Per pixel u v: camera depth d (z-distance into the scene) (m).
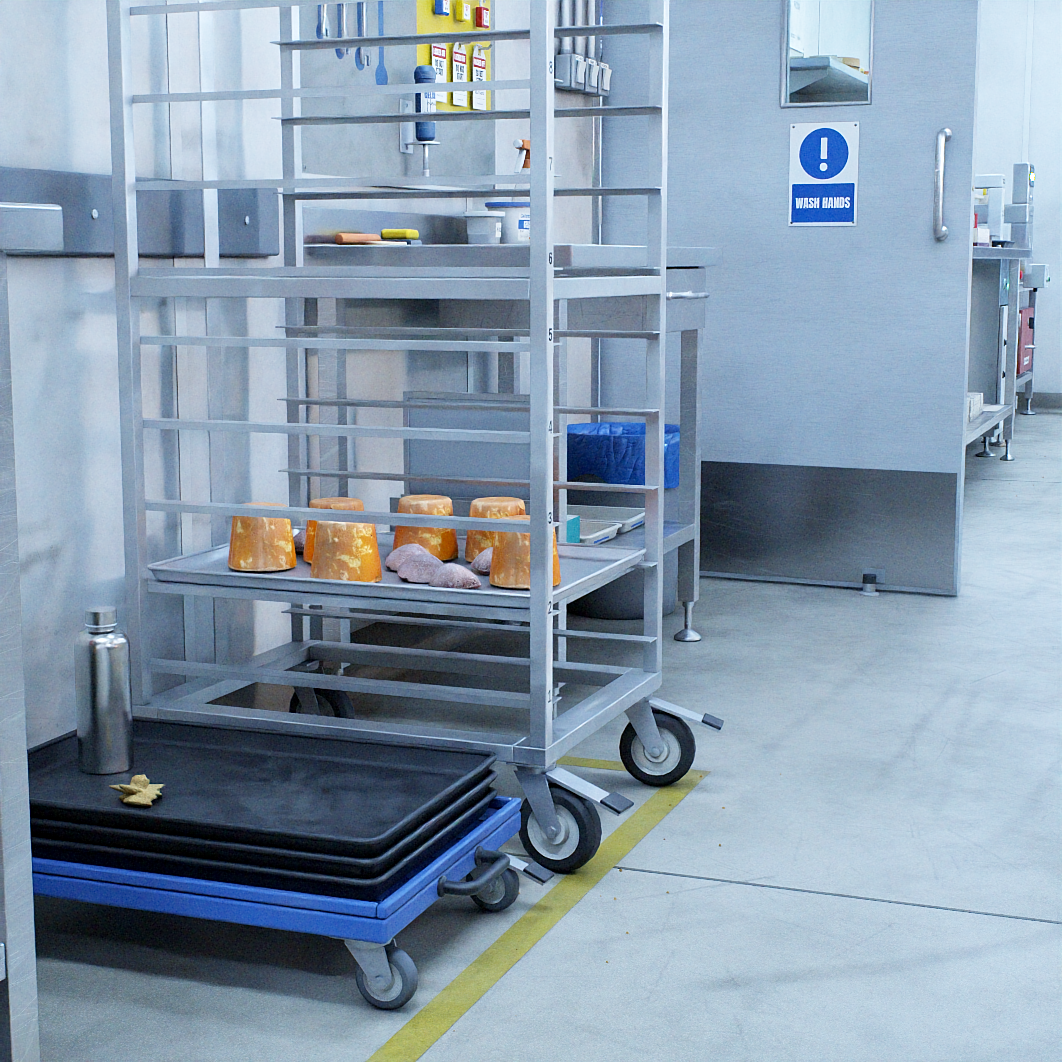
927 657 3.927
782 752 3.168
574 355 4.771
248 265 3.162
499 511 2.873
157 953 2.249
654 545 2.928
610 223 4.888
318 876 2.059
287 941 2.288
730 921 2.358
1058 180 10.047
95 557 2.777
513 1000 2.106
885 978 2.171
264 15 3.168
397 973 2.066
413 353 3.824
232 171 3.095
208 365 2.895
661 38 2.810
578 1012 2.072
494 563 2.693
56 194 2.595
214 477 2.929
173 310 2.945
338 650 3.145
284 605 3.351
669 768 2.952
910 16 4.480
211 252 2.884
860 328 4.637
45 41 2.593
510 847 2.655
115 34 2.596
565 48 4.531
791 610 4.455
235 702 3.187
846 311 4.646
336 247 3.254
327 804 2.268
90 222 2.676
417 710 3.464
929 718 3.404
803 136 4.631
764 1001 2.103
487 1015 2.064
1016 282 7.686
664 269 2.874
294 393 3.136
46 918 2.368
